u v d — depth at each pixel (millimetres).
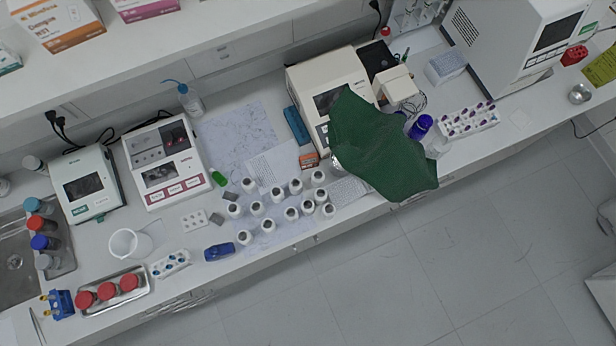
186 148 1223
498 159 2125
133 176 1195
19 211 1281
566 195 2177
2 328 1113
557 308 1972
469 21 1274
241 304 1982
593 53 1440
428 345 1915
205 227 1216
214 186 1262
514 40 1120
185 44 794
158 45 794
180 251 1134
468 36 1310
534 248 2076
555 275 2028
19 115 755
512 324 1947
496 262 2052
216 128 1329
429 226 2118
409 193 1278
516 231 2108
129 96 1215
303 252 2071
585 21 1085
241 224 1217
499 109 1357
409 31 1460
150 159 1211
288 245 1198
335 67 1223
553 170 2228
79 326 1117
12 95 755
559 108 1359
